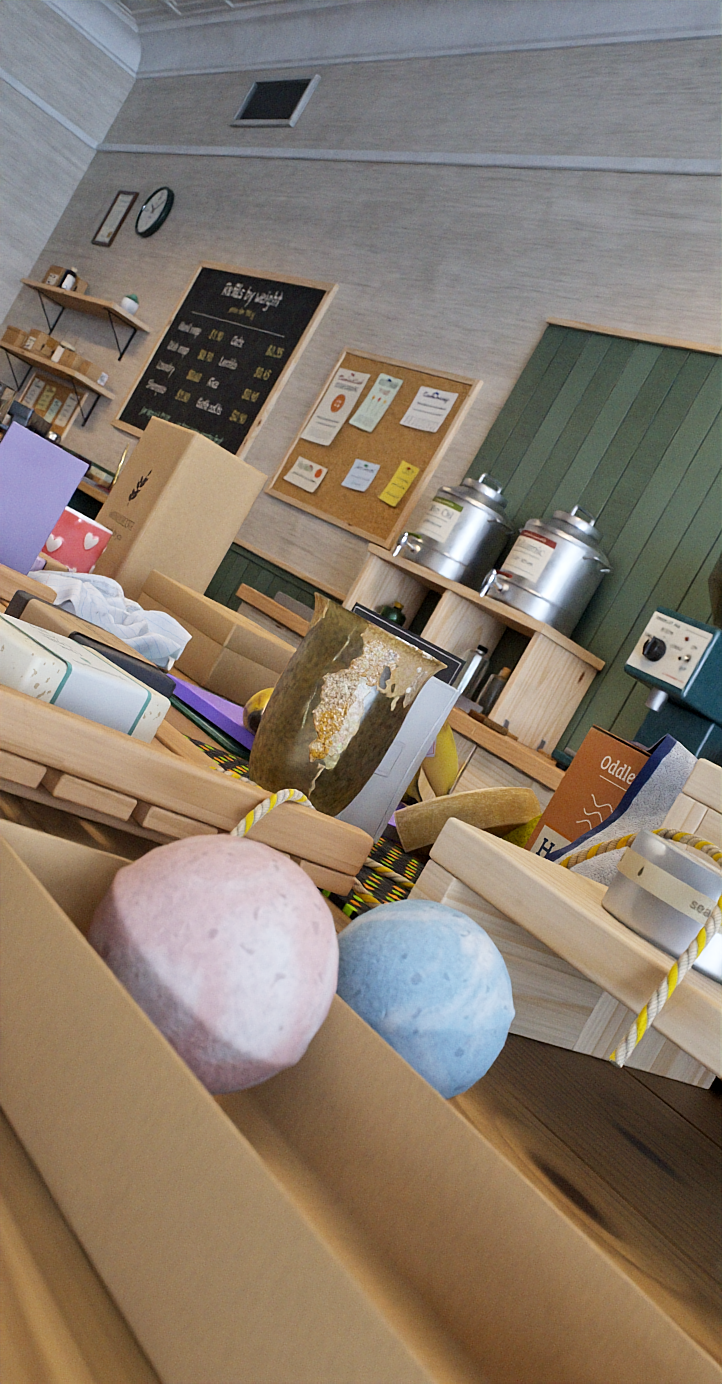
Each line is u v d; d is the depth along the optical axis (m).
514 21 4.663
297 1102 0.297
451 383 4.169
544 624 3.066
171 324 5.781
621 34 4.225
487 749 2.688
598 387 3.641
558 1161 0.396
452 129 4.778
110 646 0.608
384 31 5.326
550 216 4.161
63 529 1.266
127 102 7.312
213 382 5.297
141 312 6.088
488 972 0.348
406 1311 0.251
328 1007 0.284
